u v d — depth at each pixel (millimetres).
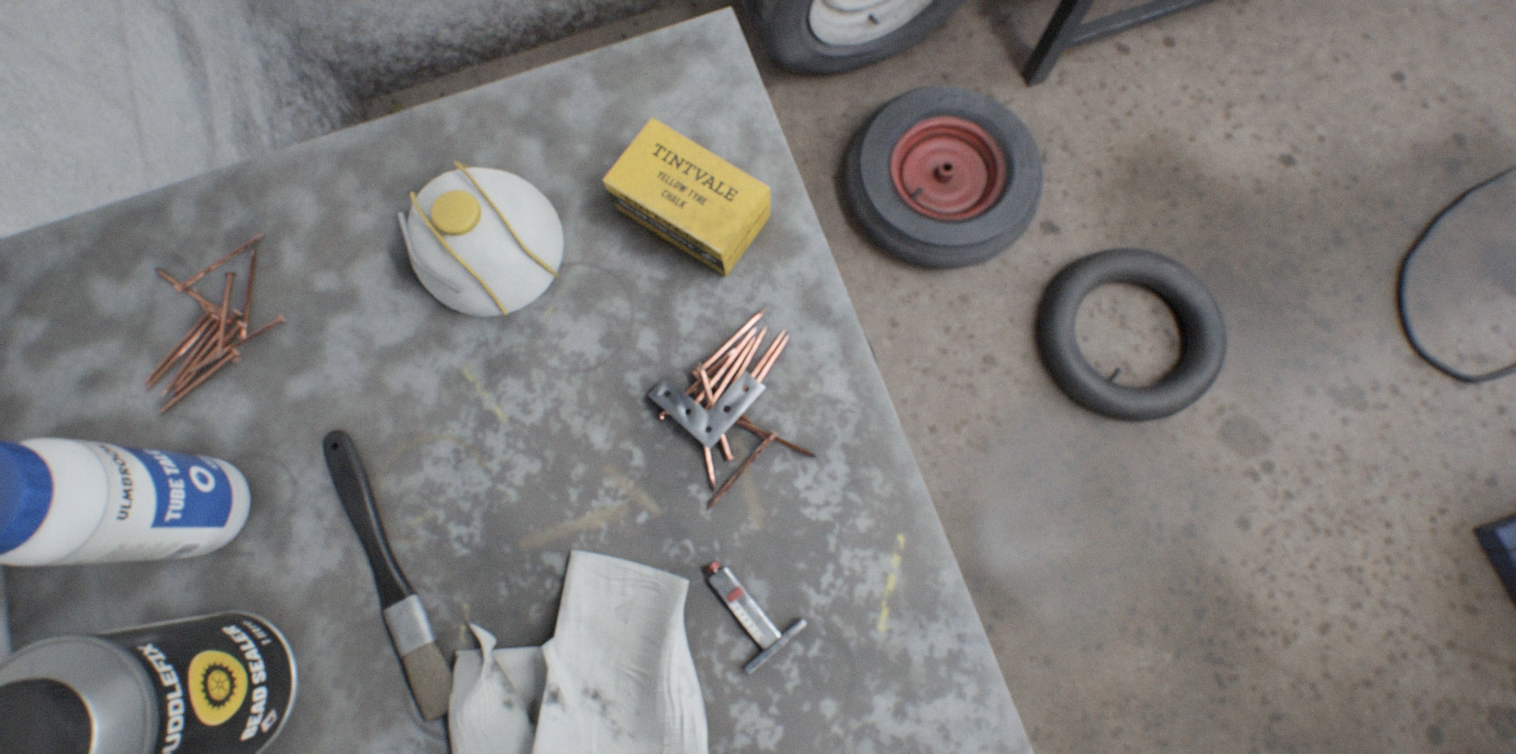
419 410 552
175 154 907
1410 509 1388
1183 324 1474
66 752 365
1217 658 1340
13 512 377
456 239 521
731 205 528
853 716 500
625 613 514
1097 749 1312
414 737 503
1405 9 1615
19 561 402
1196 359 1401
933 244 1418
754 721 500
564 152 595
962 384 1458
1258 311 1477
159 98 915
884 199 1437
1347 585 1362
